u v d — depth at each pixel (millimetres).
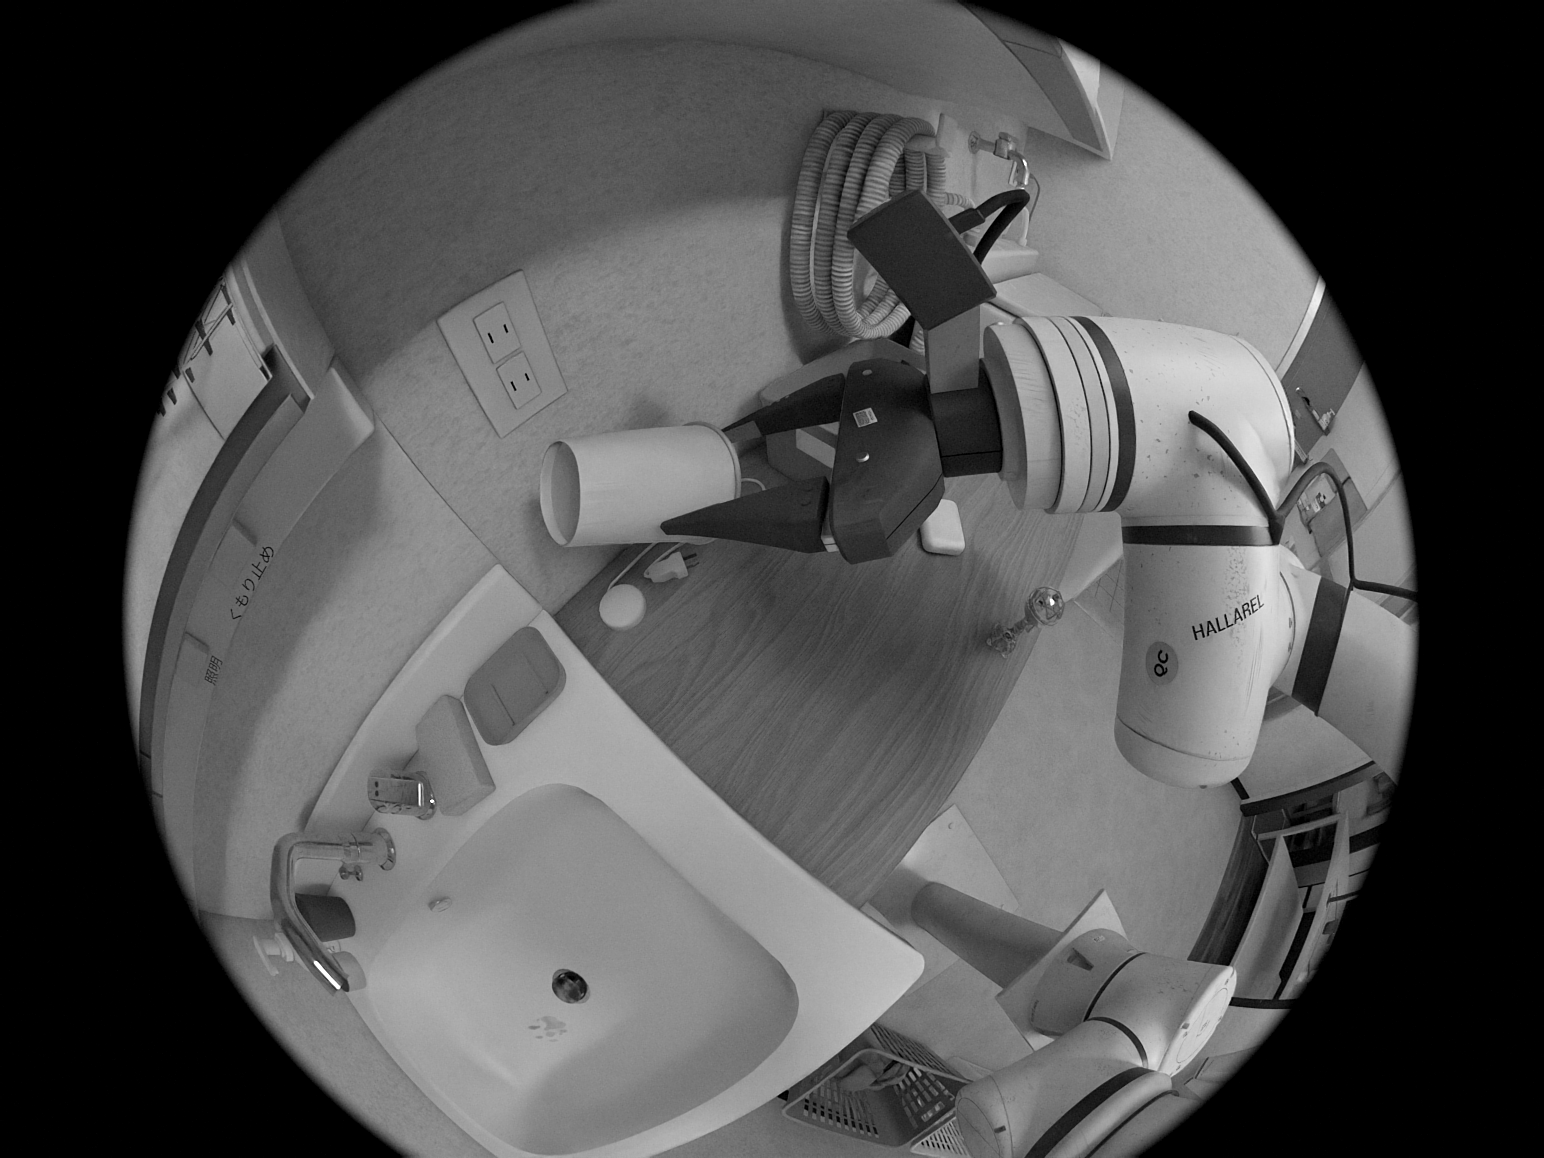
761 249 294
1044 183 372
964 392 143
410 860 263
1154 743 125
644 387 335
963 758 364
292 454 86
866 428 167
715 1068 232
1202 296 285
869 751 370
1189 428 83
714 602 435
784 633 421
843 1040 216
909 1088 560
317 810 196
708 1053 265
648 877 404
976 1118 122
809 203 246
